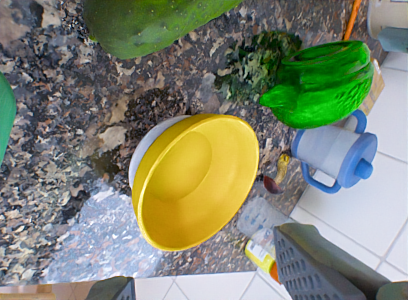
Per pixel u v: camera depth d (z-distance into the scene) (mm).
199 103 254
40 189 192
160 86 220
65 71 172
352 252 434
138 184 193
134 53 157
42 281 224
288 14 282
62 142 189
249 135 245
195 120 199
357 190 457
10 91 123
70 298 836
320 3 308
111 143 213
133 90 207
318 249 64
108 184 227
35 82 164
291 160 421
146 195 236
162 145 190
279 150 385
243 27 251
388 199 427
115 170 226
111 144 214
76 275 244
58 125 183
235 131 252
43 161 186
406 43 216
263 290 498
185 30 165
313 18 311
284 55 305
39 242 208
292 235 78
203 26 223
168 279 634
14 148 171
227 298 534
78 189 211
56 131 183
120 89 200
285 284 80
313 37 326
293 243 73
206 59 239
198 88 246
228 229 384
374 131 469
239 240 419
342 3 336
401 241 401
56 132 184
